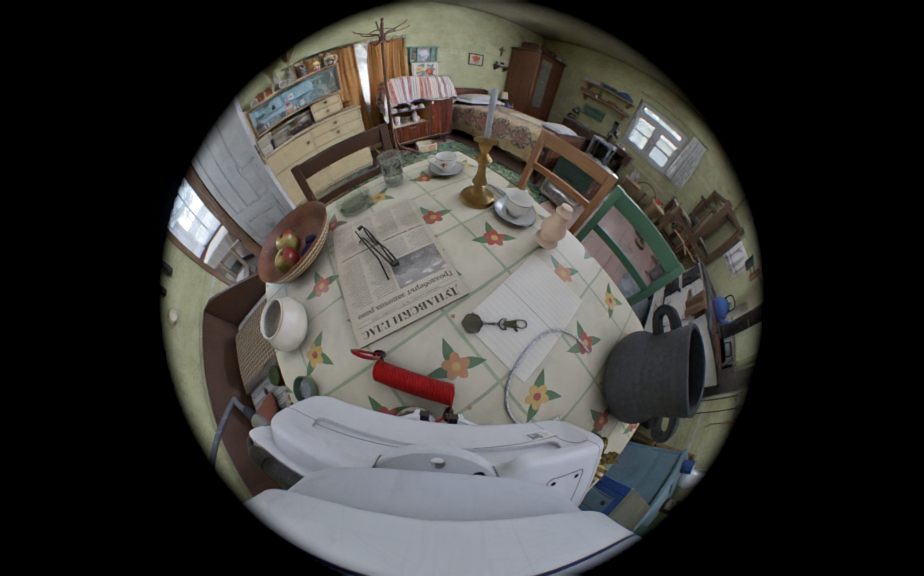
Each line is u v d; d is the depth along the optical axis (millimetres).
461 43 667
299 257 285
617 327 304
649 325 927
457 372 261
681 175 804
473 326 278
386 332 268
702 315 382
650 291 433
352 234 337
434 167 443
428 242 336
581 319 306
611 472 434
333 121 886
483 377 261
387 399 236
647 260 1467
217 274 381
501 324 293
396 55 616
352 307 279
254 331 474
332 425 67
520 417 237
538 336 286
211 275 322
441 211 381
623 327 305
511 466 51
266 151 577
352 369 248
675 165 805
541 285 325
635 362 192
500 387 256
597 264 363
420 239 338
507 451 74
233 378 307
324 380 233
